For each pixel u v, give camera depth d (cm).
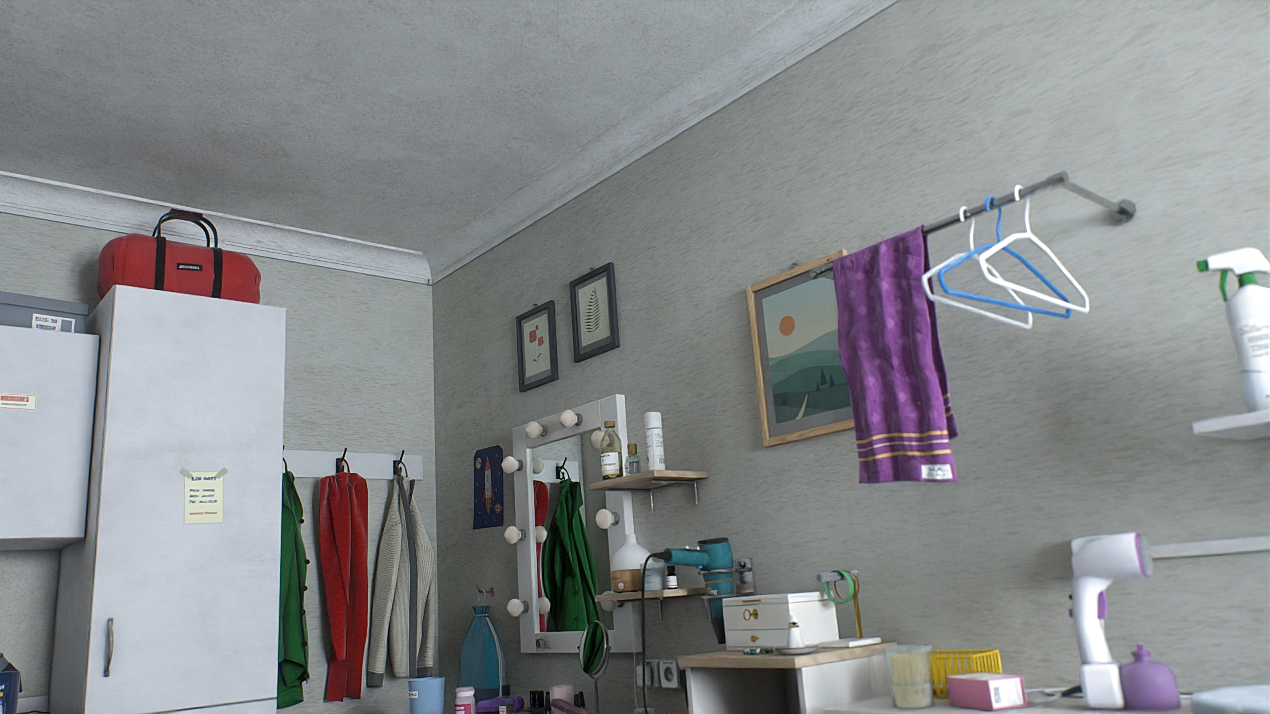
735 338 260.3
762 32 255.0
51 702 278.7
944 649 201.4
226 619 271.7
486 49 255.4
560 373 323.8
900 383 183.5
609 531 287.9
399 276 395.1
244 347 294.1
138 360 273.2
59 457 266.7
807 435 234.5
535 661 316.5
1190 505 167.6
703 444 265.4
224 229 350.0
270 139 294.5
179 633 262.9
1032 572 188.4
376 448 371.0
